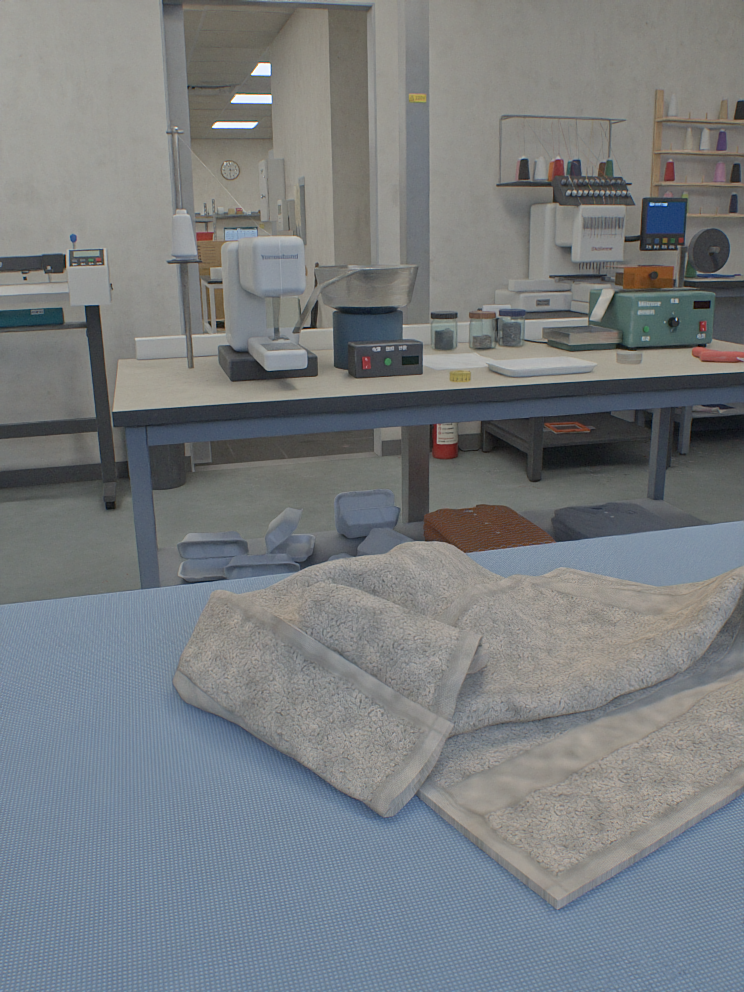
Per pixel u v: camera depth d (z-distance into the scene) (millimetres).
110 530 3368
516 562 580
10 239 3687
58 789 347
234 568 2142
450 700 351
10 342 3804
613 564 573
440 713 351
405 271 1976
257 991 251
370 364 1927
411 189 2400
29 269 3539
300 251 1743
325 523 3408
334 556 2071
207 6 5549
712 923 272
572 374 1945
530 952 263
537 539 2181
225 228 13553
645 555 588
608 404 1934
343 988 252
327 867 302
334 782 341
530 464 3896
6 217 3659
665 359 2154
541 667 406
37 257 3487
